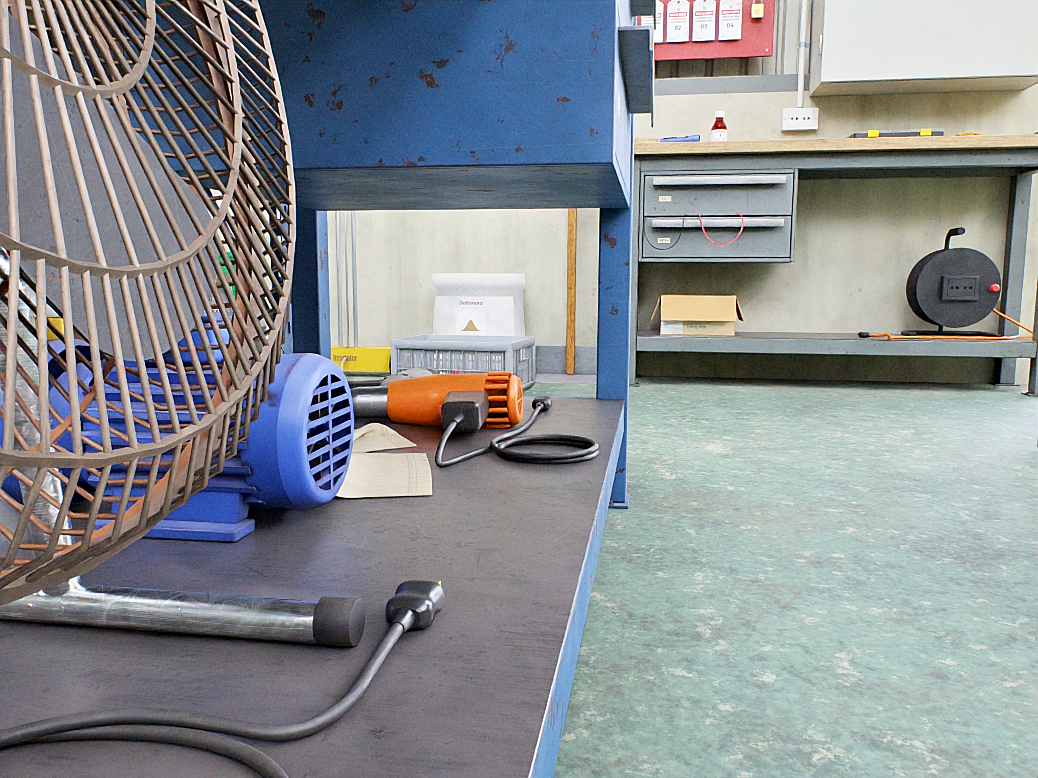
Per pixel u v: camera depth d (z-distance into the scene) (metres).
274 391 0.596
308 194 1.084
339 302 3.082
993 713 0.702
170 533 0.604
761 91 2.948
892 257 2.949
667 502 1.362
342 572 0.539
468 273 2.896
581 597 0.546
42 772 0.320
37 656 0.418
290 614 0.427
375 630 0.451
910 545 1.146
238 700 0.376
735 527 1.226
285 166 0.392
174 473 0.260
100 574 0.534
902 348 2.681
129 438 0.235
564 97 0.783
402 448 0.933
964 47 2.629
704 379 3.040
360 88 0.813
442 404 0.952
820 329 3.022
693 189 2.721
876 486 1.473
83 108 0.241
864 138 2.580
